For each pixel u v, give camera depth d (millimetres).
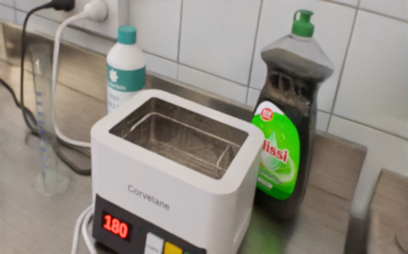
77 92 867
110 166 473
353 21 584
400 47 565
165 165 445
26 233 523
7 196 575
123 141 474
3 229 523
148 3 732
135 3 745
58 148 678
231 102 706
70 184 615
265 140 585
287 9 621
